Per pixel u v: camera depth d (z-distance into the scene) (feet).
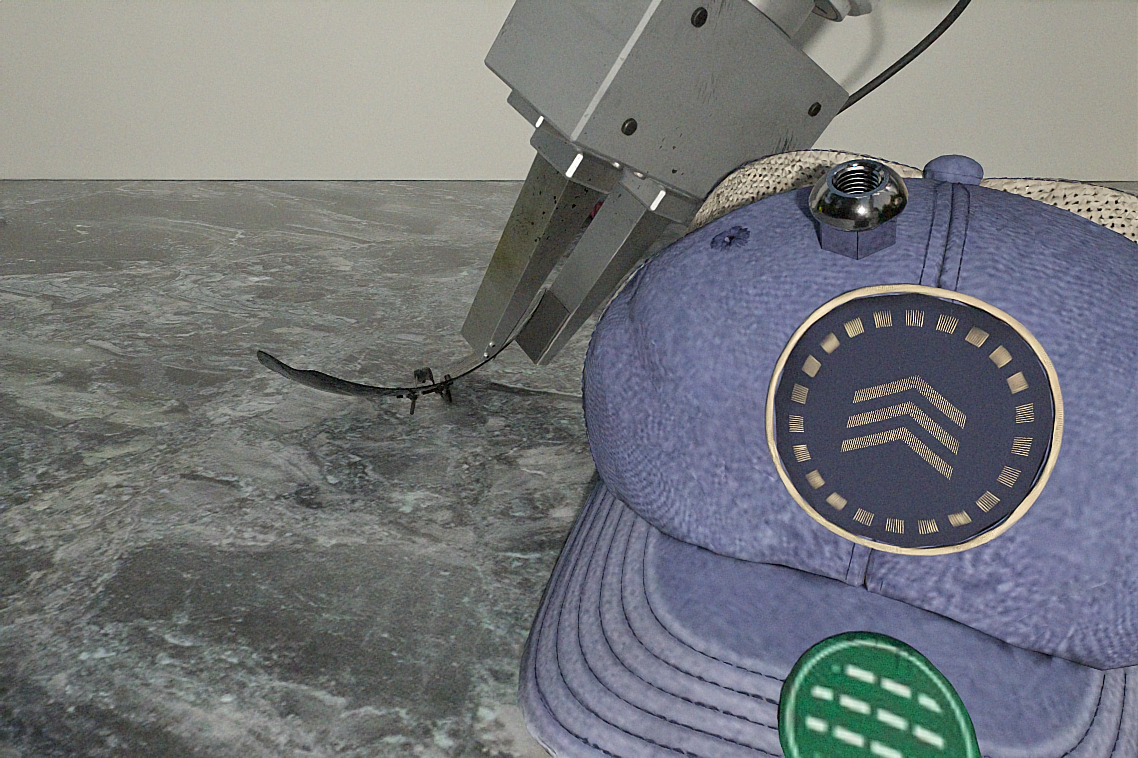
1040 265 0.645
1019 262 0.650
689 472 0.710
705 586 0.673
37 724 0.706
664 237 1.879
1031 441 0.600
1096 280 0.633
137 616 0.817
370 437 1.113
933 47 2.188
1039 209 0.712
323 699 0.738
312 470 1.043
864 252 0.671
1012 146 2.363
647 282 0.787
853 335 0.648
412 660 0.780
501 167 2.230
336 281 1.588
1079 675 0.614
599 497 0.883
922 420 0.619
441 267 1.671
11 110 2.019
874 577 0.632
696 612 0.658
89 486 0.999
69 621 0.809
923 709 0.570
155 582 0.859
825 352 0.654
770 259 0.712
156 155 2.114
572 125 0.858
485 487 1.023
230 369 1.267
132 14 1.938
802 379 0.659
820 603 0.632
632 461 0.758
